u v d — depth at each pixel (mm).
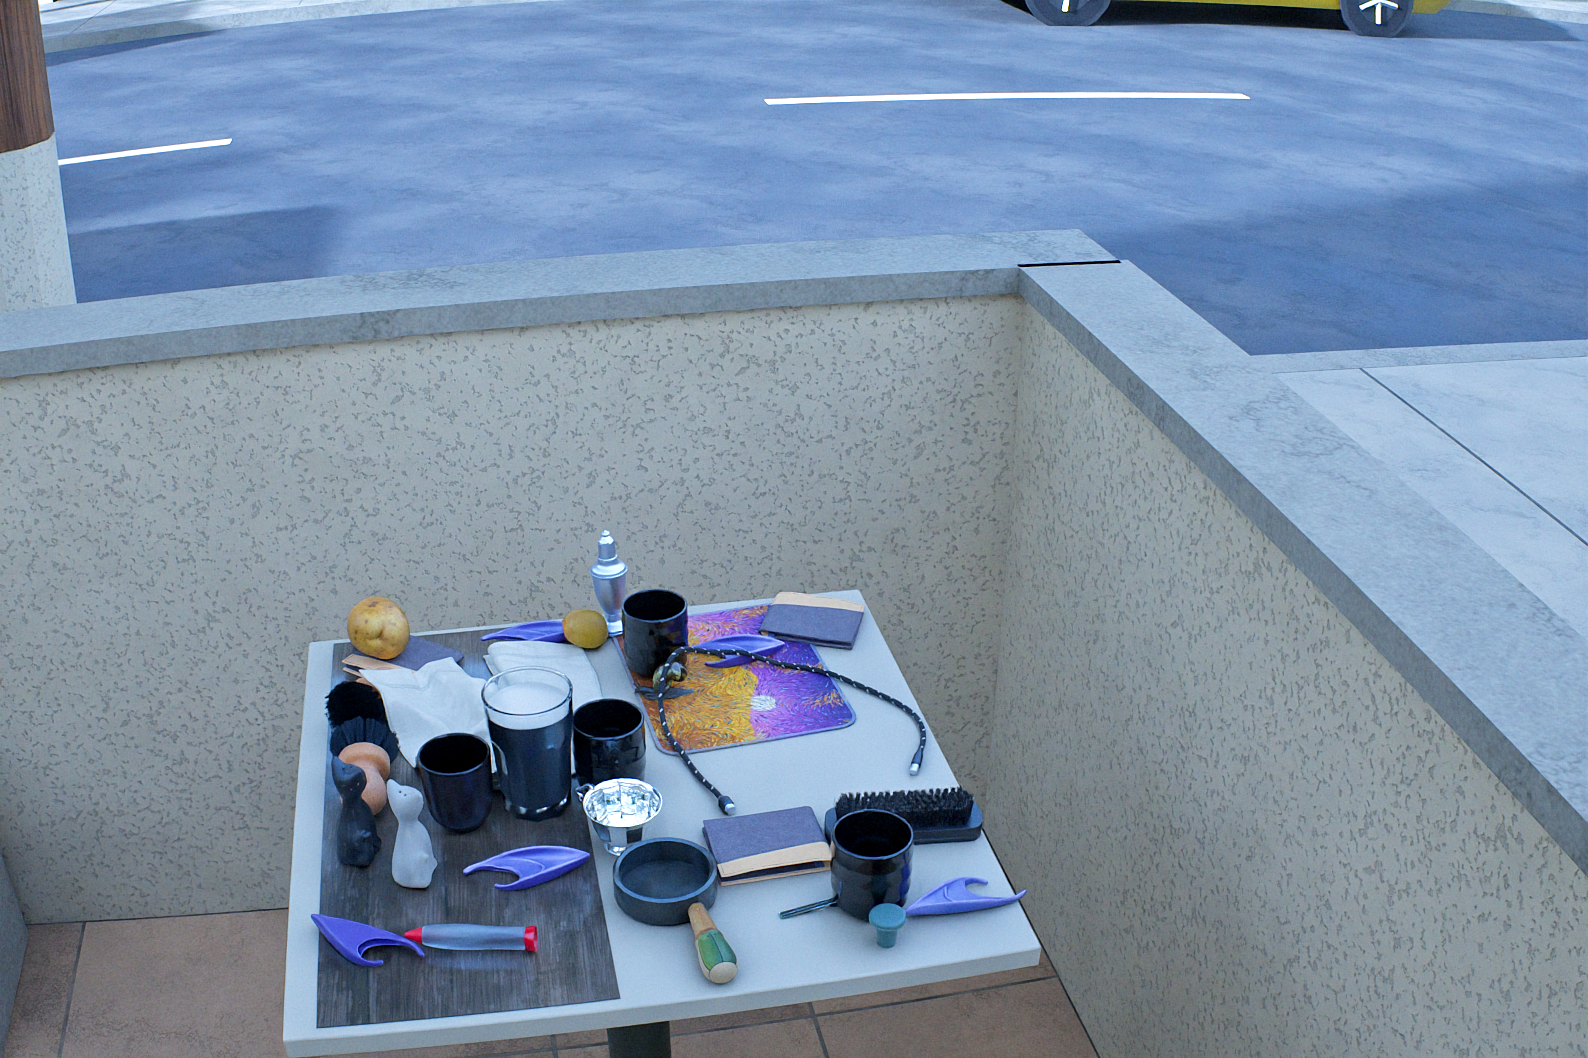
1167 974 2030
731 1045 2326
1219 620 1813
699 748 1730
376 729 1645
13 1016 2272
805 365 2338
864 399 2384
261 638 2341
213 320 2122
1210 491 1807
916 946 1450
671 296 2230
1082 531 2221
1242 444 1763
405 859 1492
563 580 2410
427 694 1807
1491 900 1289
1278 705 1681
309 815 1607
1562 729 1245
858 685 1841
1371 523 1589
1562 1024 1180
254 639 2339
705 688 1838
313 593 2328
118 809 2418
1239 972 1812
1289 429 1804
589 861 1554
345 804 1514
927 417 2420
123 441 2154
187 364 2127
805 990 1407
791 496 2430
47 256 3212
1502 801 1270
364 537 2306
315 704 1795
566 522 2368
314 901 1484
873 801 1589
